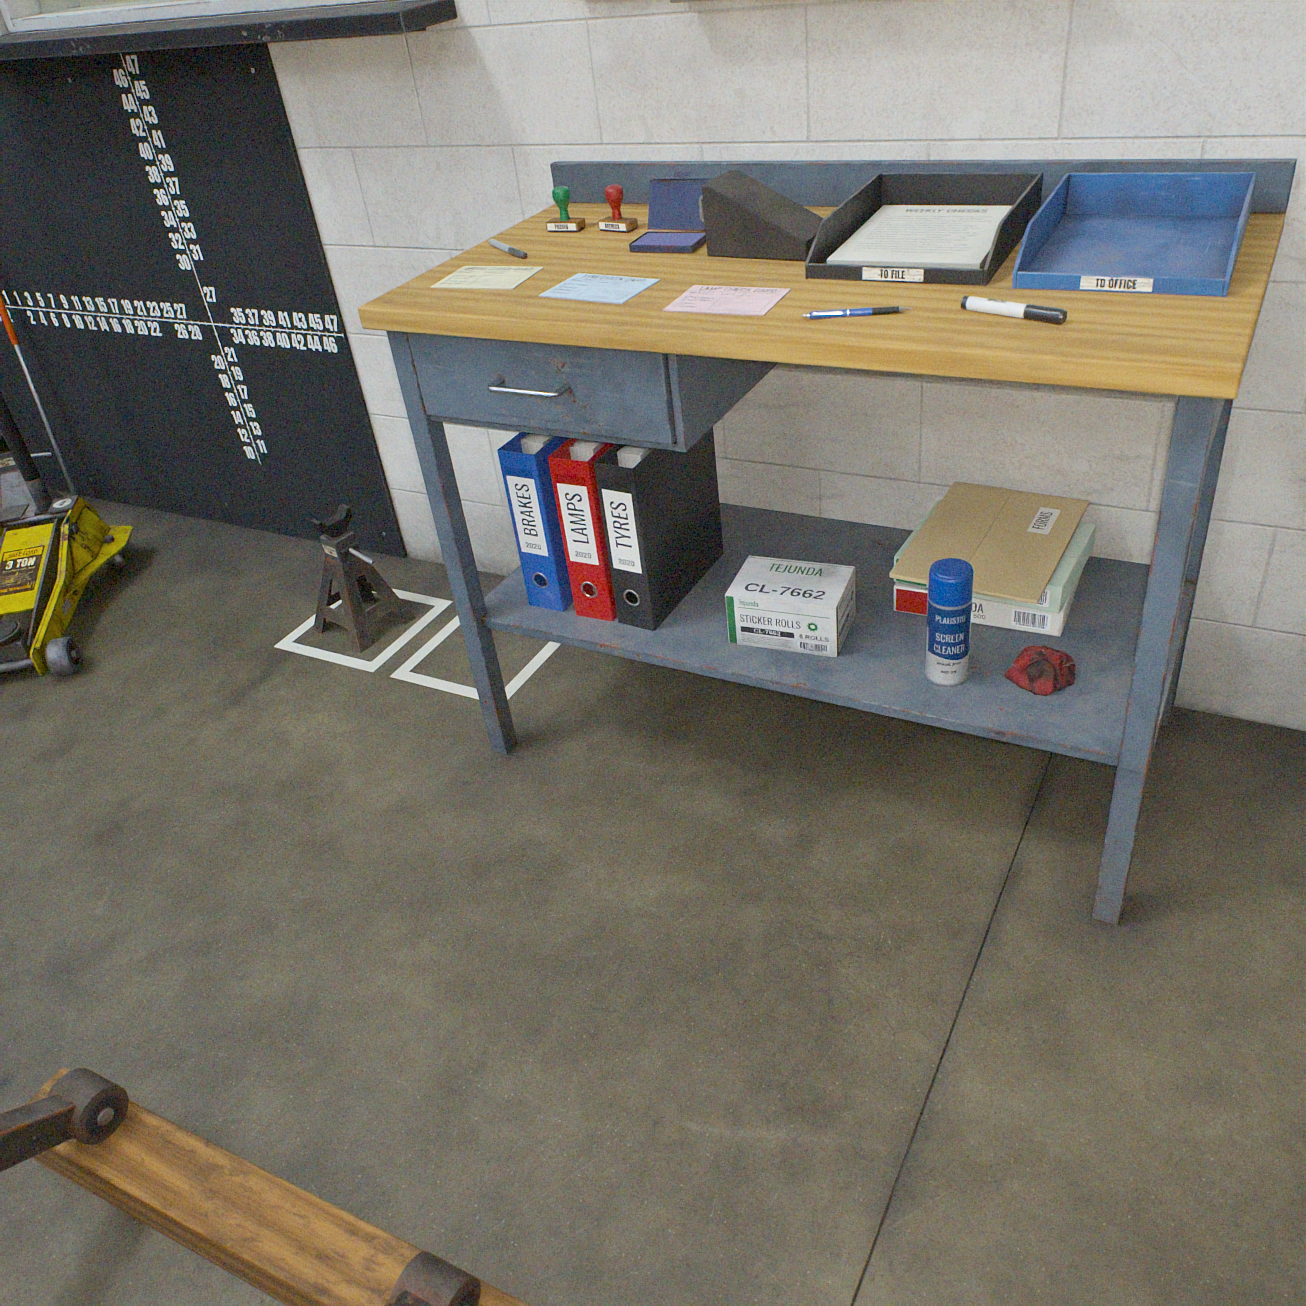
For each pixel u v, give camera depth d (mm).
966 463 2089
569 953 1840
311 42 2250
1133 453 1932
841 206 1678
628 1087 1626
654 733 2277
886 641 1898
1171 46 1587
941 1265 1377
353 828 2147
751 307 1534
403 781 2243
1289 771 1989
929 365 1363
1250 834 1881
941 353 1348
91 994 1884
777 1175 1494
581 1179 1520
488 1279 1426
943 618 1710
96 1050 1789
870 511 2244
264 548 3133
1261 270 1436
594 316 1586
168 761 2385
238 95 2394
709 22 1866
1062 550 1860
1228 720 2115
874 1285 1367
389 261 2468
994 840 1935
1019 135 1741
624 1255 1431
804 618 1854
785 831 2010
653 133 2019
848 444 2183
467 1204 1510
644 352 1582
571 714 2359
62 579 2844
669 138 2010
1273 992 1633
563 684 2449
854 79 1809
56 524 2964
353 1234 1390
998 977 1707
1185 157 1654
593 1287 1403
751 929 1837
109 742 2465
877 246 1634
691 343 1503
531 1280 1419
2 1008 1882
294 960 1894
